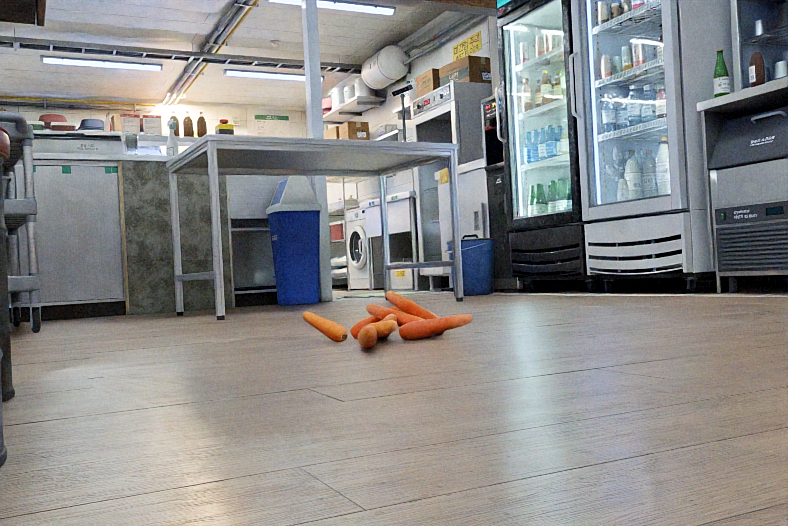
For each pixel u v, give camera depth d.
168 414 1.009
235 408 1.027
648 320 2.109
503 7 4.610
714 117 3.422
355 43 8.039
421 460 0.690
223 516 0.558
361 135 8.465
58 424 0.981
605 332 1.820
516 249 4.665
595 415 0.850
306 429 0.858
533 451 0.701
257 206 4.880
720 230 3.342
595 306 2.884
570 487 0.585
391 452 0.726
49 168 4.363
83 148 4.457
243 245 5.111
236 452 0.762
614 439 0.732
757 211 3.174
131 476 0.690
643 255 3.826
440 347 1.674
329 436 0.812
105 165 4.492
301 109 10.923
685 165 3.465
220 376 1.378
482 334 1.938
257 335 2.318
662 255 3.730
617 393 0.982
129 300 4.506
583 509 0.532
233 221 5.087
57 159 4.365
